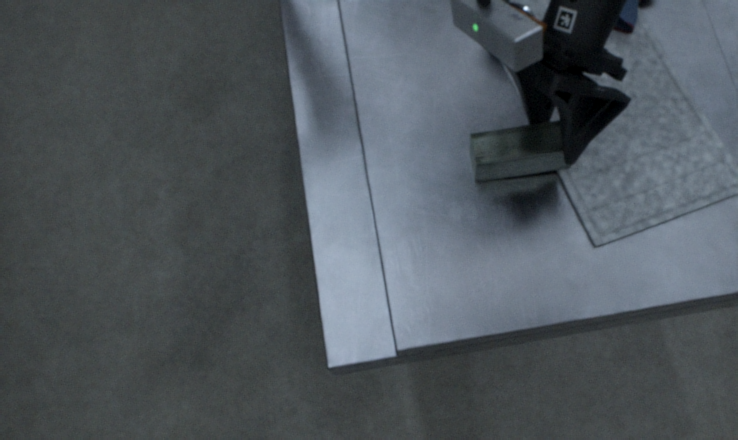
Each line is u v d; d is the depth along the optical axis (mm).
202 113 1550
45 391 1336
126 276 1418
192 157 1513
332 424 1333
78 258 1427
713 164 562
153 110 1548
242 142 1529
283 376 1360
